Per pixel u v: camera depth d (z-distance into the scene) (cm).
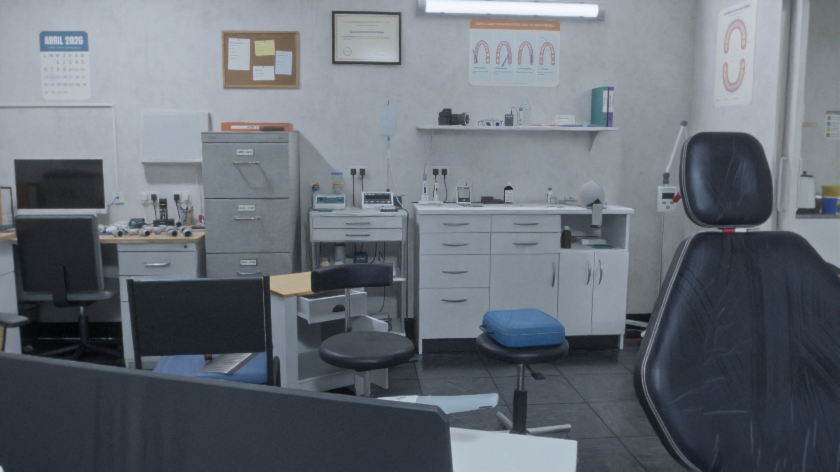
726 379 129.5
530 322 249.7
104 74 406.8
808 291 137.0
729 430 126.1
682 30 434.0
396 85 423.2
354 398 41.0
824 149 454.0
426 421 39.9
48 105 405.1
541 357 240.7
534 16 421.6
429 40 421.1
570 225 442.9
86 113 409.1
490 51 425.1
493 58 425.9
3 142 407.0
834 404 130.2
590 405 322.2
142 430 47.8
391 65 421.2
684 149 148.3
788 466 126.6
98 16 401.8
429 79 424.5
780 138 351.2
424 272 393.1
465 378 360.0
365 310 315.4
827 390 131.1
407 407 39.9
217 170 359.6
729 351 131.6
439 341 405.9
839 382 131.7
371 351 237.9
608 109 415.8
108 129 411.6
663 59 435.6
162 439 47.7
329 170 427.0
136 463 49.9
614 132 439.5
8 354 48.6
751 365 131.6
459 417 307.8
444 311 397.4
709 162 146.0
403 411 40.1
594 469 257.5
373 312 412.0
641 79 436.2
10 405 51.1
